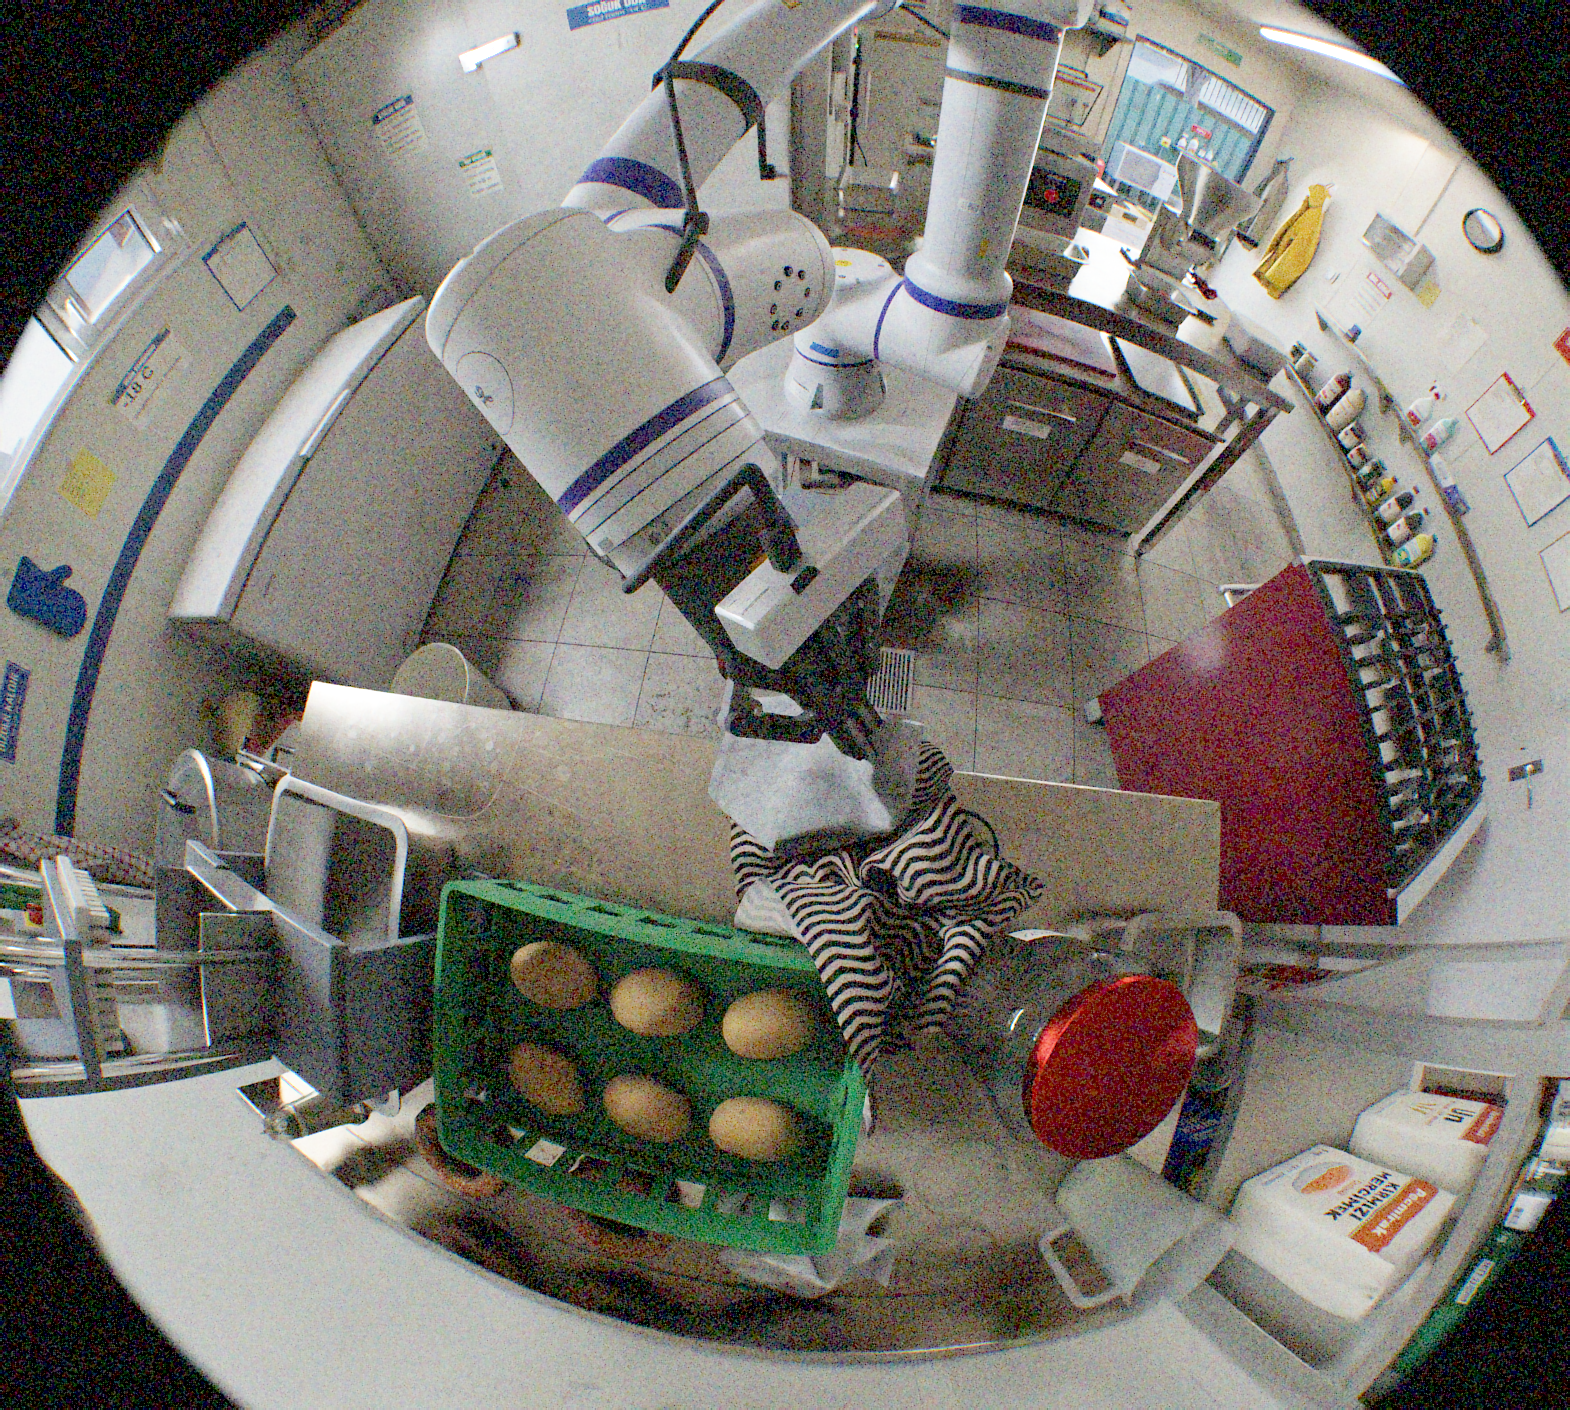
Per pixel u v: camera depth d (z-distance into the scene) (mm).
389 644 1311
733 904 456
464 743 491
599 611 1517
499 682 1459
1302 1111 322
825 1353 241
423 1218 281
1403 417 722
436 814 471
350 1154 313
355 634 1146
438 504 1396
